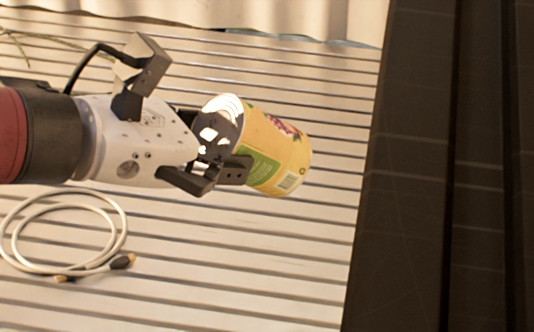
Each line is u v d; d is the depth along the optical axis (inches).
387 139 7.13
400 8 8.49
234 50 67.78
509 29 8.38
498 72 8.44
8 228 54.08
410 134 7.18
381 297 5.97
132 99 36.43
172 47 67.86
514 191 6.81
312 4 67.78
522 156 7.02
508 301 6.32
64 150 34.82
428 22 8.33
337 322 49.66
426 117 7.34
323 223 55.54
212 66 66.41
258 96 63.86
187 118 40.97
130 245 53.35
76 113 35.30
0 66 65.63
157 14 70.45
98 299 50.37
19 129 33.71
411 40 8.12
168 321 49.41
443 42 8.11
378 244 6.31
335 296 50.97
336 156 59.50
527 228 6.46
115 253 53.35
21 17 70.20
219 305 50.29
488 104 8.09
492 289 6.54
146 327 49.07
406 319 5.85
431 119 7.32
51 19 70.11
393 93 7.55
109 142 35.59
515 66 7.90
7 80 36.10
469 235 6.92
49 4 70.93
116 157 35.75
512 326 6.02
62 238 53.61
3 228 53.79
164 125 37.77
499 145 7.69
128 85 35.92
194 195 36.77
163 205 55.81
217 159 38.39
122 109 36.53
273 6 68.18
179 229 54.39
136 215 55.47
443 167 6.91
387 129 7.22
